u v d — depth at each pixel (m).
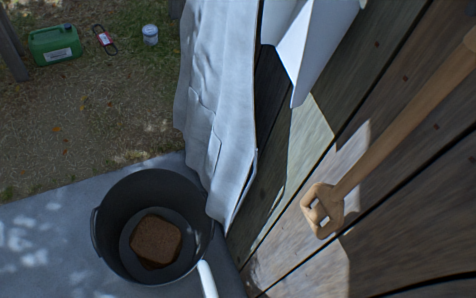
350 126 0.586
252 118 0.784
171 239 1.633
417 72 0.432
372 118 0.532
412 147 0.471
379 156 0.423
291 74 0.609
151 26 2.385
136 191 1.681
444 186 0.436
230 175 1.017
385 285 0.603
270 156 0.924
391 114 0.493
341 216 0.546
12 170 1.953
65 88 2.253
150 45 2.421
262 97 0.874
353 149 0.595
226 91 0.820
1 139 2.060
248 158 0.892
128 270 1.669
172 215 1.801
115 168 1.954
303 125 0.726
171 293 1.618
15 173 1.953
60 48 2.264
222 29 0.769
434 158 0.463
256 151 0.806
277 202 0.965
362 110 0.548
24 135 2.078
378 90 0.504
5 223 1.802
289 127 0.784
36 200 1.863
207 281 1.033
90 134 2.072
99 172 1.944
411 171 0.483
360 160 0.456
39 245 1.742
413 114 0.355
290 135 0.790
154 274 1.658
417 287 0.542
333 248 0.745
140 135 2.060
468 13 0.237
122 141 2.031
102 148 2.011
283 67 0.740
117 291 1.627
